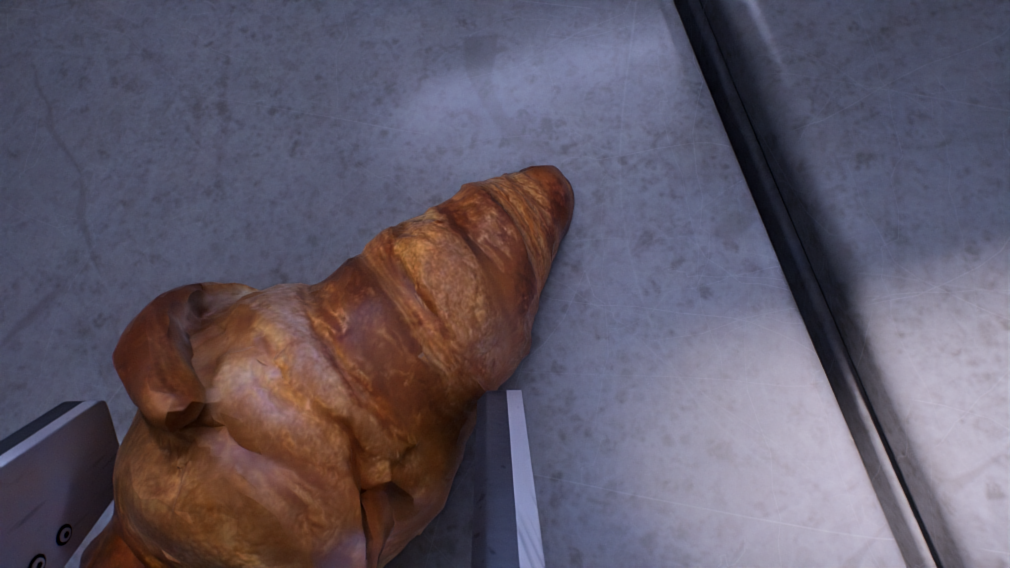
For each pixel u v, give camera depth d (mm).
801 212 156
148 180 169
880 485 156
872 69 154
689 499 134
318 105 169
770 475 133
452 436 116
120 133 174
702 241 148
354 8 176
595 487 136
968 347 135
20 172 174
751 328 141
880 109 151
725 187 150
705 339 142
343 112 168
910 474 141
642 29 164
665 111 157
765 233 148
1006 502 127
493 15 170
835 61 156
